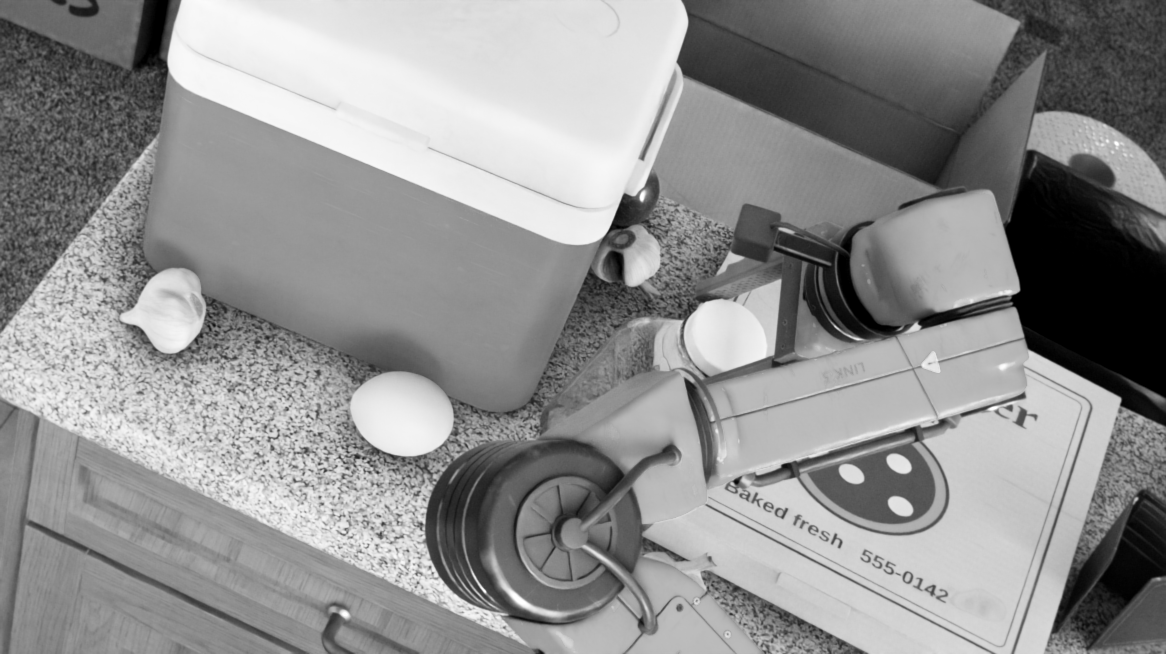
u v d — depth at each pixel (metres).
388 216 1.572
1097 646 1.692
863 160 2.543
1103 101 3.860
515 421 1.690
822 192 2.595
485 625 1.588
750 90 3.025
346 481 1.602
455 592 1.087
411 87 1.489
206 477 1.582
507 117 1.488
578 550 1.035
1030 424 1.789
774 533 1.626
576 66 1.544
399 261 1.600
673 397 1.078
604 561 1.034
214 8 1.490
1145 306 3.004
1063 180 2.934
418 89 1.489
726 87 3.034
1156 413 2.665
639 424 1.070
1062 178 2.933
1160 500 1.675
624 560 1.047
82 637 1.826
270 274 1.648
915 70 2.925
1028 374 1.831
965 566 1.658
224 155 1.576
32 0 3.147
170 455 1.580
